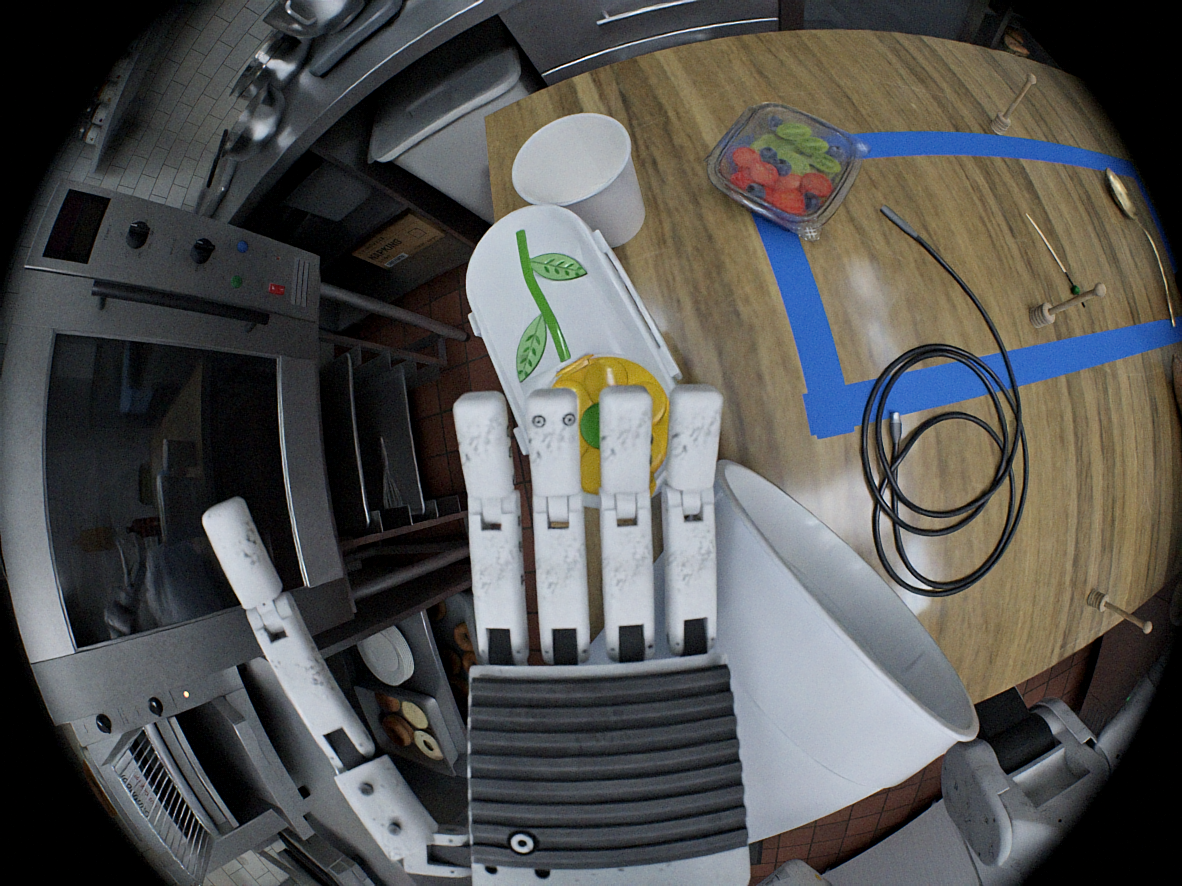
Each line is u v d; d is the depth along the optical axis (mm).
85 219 152
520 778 77
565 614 111
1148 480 121
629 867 61
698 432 106
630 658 108
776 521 290
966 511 237
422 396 1436
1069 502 188
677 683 93
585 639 111
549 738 84
